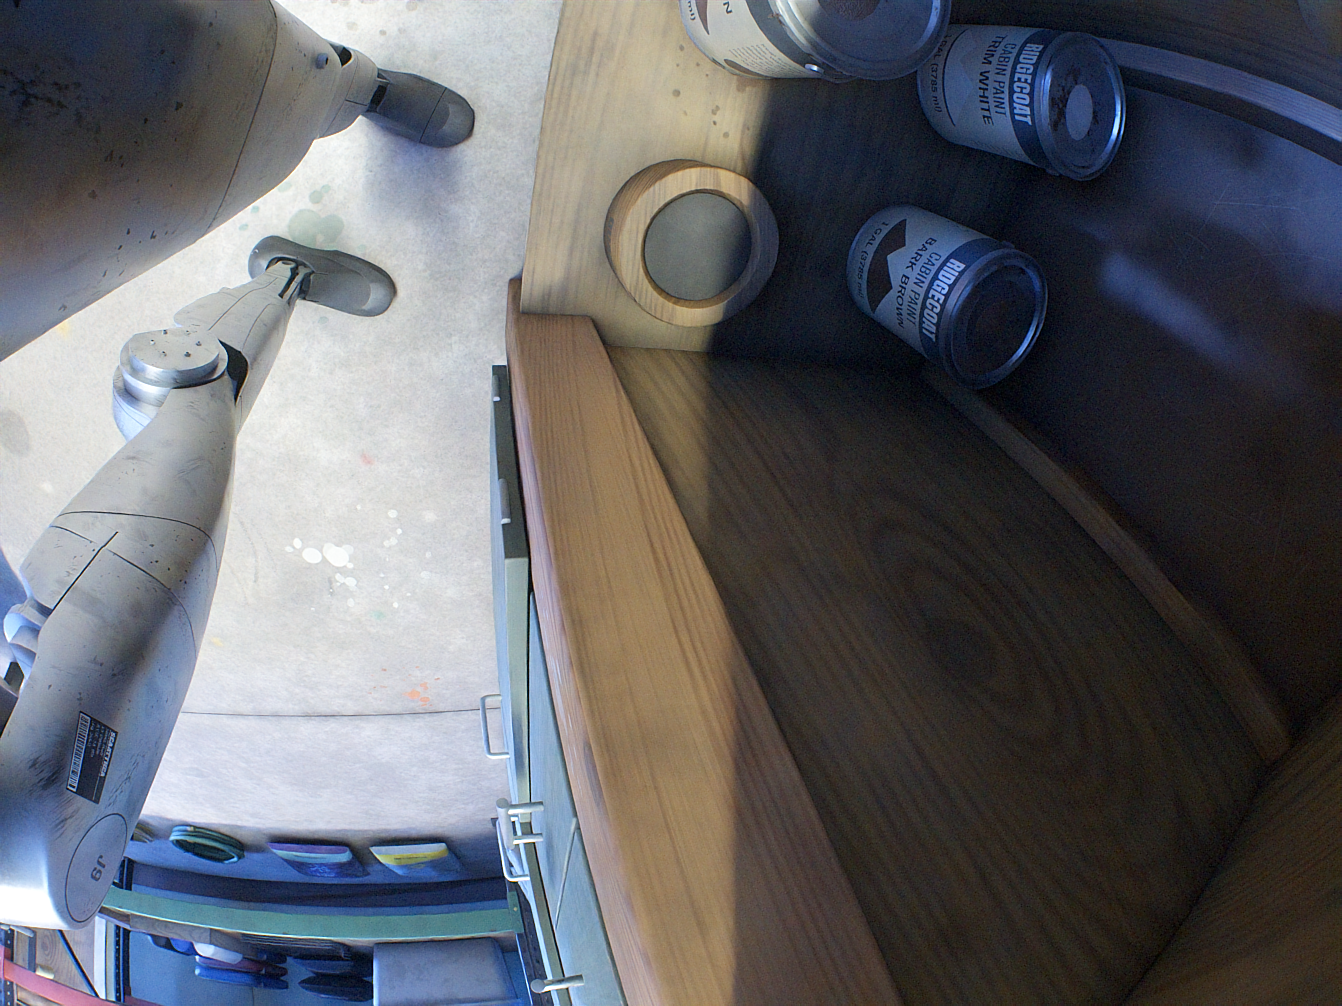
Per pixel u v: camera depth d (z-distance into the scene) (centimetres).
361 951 158.8
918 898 19.5
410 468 78.8
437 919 144.7
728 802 19.6
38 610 11.8
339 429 70.7
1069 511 53.4
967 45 38.1
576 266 53.6
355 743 124.6
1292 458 28.9
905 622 34.5
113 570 15.4
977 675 31.6
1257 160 24.8
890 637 33.2
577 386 44.0
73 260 5.4
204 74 6.1
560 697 27.6
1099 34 33.3
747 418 52.9
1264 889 11.1
